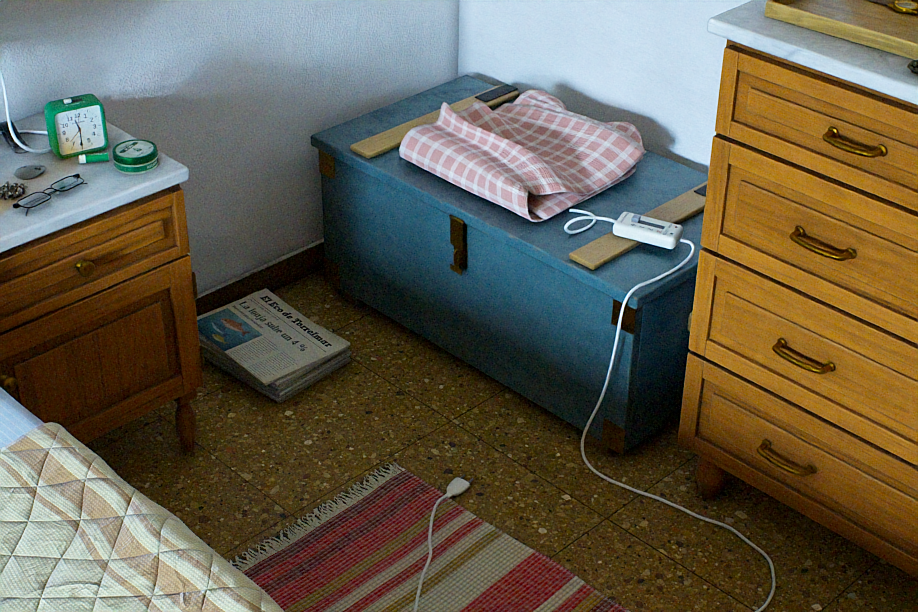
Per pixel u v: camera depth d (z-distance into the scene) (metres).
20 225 2.250
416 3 3.197
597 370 2.655
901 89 1.963
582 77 3.101
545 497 2.636
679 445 2.769
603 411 2.686
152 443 2.757
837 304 2.196
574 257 2.584
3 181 2.372
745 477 2.482
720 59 2.815
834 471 2.333
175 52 2.782
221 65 2.875
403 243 2.942
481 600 2.404
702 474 2.602
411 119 3.081
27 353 2.349
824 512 2.379
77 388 2.446
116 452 2.732
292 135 3.087
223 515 2.584
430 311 2.963
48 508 1.781
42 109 2.620
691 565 2.488
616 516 2.593
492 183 2.713
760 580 2.458
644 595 2.425
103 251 2.370
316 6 2.991
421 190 2.813
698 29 2.826
